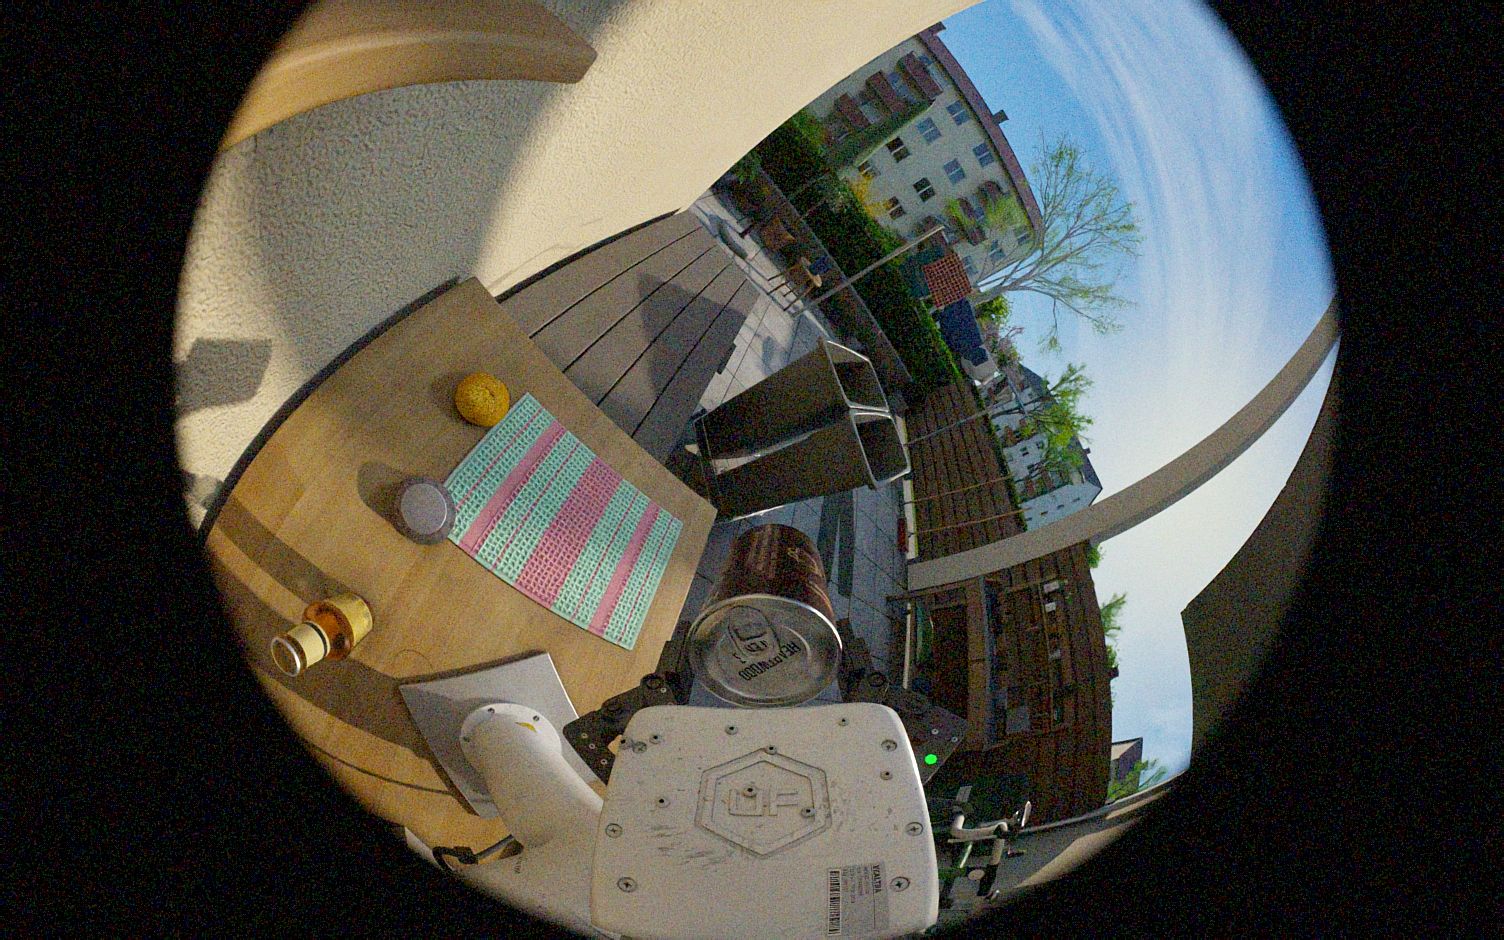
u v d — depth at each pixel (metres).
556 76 0.089
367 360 0.240
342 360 0.225
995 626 1.773
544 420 0.426
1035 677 1.354
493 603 0.263
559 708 0.236
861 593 2.190
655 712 0.080
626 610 0.384
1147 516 1.543
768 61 0.542
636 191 0.788
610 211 0.770
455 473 0.297
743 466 1.347
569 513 0.396
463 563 0.259
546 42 0.069
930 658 1.985
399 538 0.210
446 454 0.298
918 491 3.693
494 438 0.357
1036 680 1.328
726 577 0.164
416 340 0.306
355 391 0.217
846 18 0.485
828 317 4.250
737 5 0.294
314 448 0.151
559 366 0.649
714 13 0.290
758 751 0.066
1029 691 1.296
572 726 0.077
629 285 0.918
